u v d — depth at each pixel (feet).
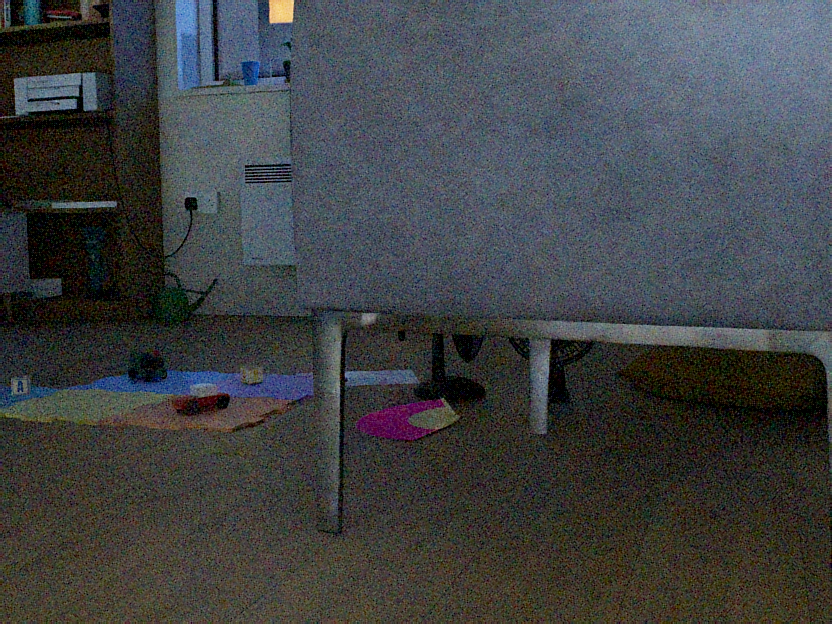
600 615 3.539
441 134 3.953
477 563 4.084
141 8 13.417
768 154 3.352
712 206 3.459
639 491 5.053
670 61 3.482
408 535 4.450
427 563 4.096
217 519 4.725
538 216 3.783
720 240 3.457
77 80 13.010
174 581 3.939
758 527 4.451
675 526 4.494
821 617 3.469
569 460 5.693
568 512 4.735
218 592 3.820
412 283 4.089
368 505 4.909
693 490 5.048
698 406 7.108
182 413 7.037
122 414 7.036
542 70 3.721
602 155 3.634
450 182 3.952
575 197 3.702
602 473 5.405
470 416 6.929
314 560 4.154
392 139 4.069
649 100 3.530
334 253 4.269
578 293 3.738
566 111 3.687
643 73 3.532
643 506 4.802
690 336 3.598
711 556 4.102
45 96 13.149
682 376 7.136
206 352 10.255
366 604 3.682
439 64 3.934
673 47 3.474
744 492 4.991
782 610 3.539
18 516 4.810
